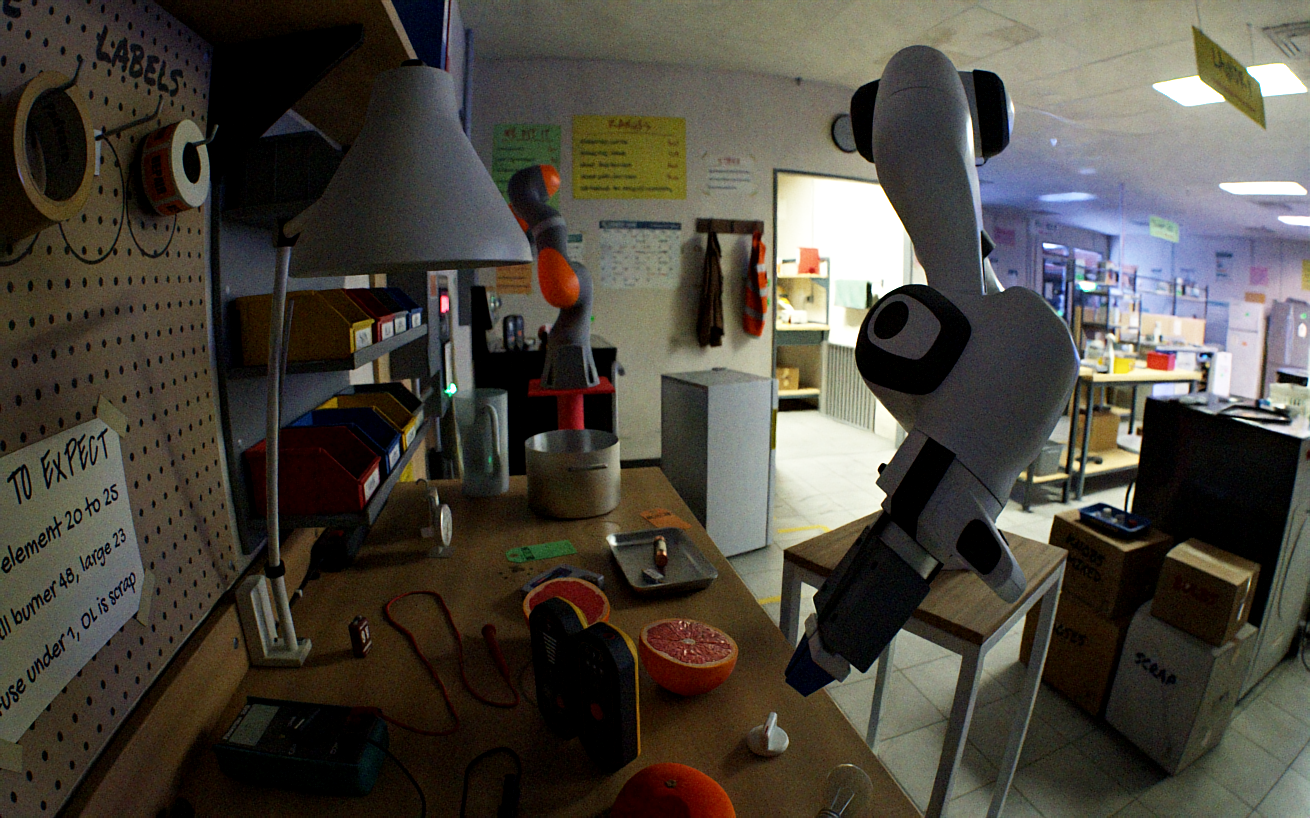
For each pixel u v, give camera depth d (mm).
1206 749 1379
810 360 7325
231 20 500
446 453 2896
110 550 380
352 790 456
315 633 724
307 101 837
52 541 300
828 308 6748
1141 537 1753
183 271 529
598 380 2410
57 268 311
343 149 1172
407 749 539
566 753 558
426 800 476
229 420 669
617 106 4202
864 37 3496
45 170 279
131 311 429
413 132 309
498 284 4233
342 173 303
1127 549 1678
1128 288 6787
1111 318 6197
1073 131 4745
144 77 399
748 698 649
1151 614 1553
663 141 4325
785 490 4311
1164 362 4016
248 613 617
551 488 1166
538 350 2655
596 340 3085
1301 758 1156
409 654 706
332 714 517
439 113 325
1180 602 1447
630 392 4606
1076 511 2046
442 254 295
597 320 4453
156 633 439
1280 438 1433
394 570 931
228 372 663
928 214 554
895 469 408
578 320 2342
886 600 385
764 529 3326
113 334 400
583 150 4201
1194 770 1333
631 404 4624
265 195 649
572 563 990
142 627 416
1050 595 931
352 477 746
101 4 302
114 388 403
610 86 4162
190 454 547
